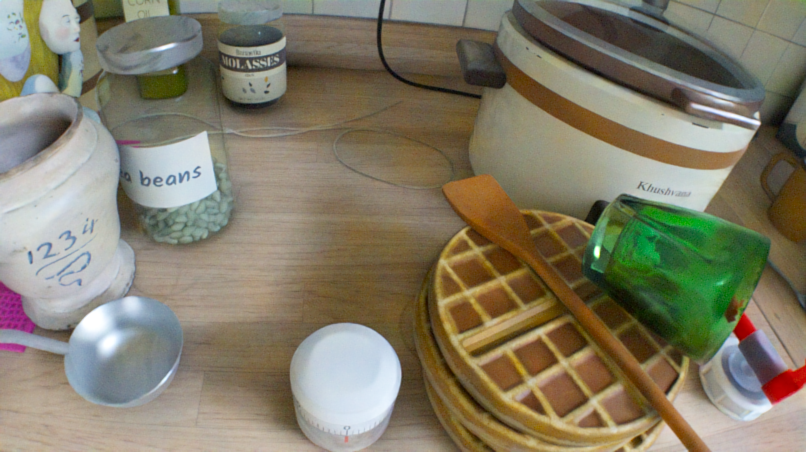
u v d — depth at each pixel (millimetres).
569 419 206
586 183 326
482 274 272
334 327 247
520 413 207
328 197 417
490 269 274
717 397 295
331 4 574
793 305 392
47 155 199
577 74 289
